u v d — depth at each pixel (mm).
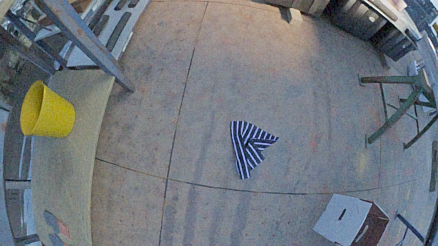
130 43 992
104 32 875
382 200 700
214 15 1039
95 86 676
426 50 249
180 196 770
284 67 935
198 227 730
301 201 752
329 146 819
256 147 807
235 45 970
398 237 545
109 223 718
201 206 758
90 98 662
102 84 677
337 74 934
